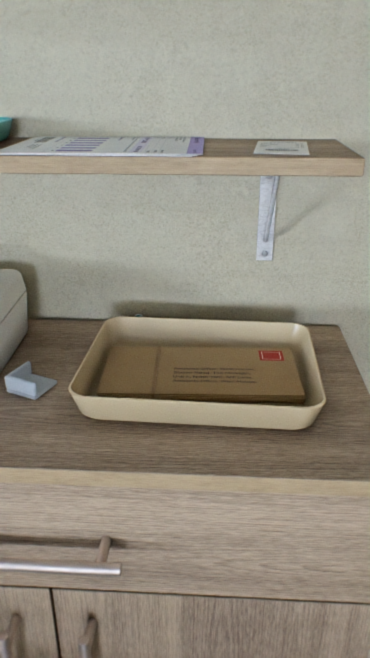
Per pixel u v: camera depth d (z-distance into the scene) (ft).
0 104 2.331
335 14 2.125
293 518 1.757
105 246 2.558
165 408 1.844
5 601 1.992
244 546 1.817
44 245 2.574
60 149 1.977
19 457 1.746
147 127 2.334
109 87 2.279
